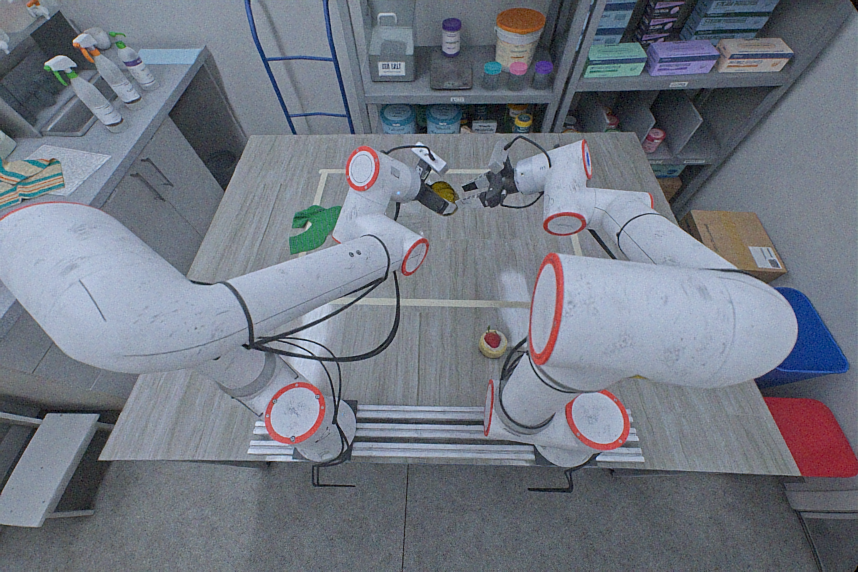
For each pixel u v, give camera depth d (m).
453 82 1.534
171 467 1.588
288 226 1.229
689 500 1.475
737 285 0.294
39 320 0.318
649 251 0.463
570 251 1.142
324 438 0.699
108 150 1.361
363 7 1.595
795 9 1.490
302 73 1.907
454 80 1.543
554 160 0.685
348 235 0.649
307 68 1.883
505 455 0.803
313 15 1.675
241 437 0.866
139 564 1.413
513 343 0.979
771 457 0.818
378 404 0.900
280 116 2.133
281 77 1.930
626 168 1.343
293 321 1.032
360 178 0.612
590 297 0.292
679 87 1.465
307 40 1.767
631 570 1.361
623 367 0.305
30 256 0.327
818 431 1.240
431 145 1.444
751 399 0.886
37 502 1.317
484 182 0.839
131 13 1.712
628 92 1.825
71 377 1.204
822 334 1.321
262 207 1.281
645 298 0.289
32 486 1.345
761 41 1.434
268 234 1.212
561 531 1.426
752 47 1.413
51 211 0.363
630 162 1.360
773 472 0.803
